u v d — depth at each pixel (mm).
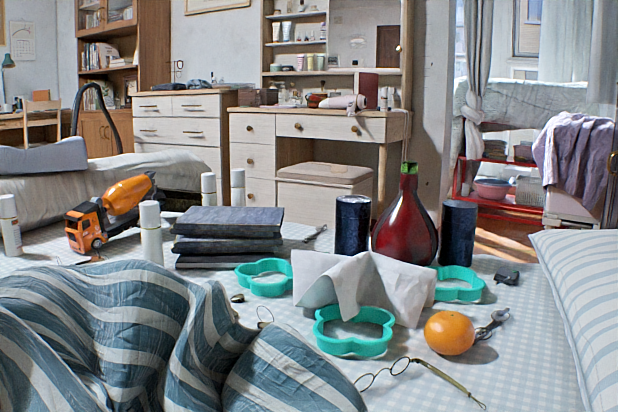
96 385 312
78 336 346
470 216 750
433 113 2476
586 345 382
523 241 2655
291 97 2792
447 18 2305
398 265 602
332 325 586
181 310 377
